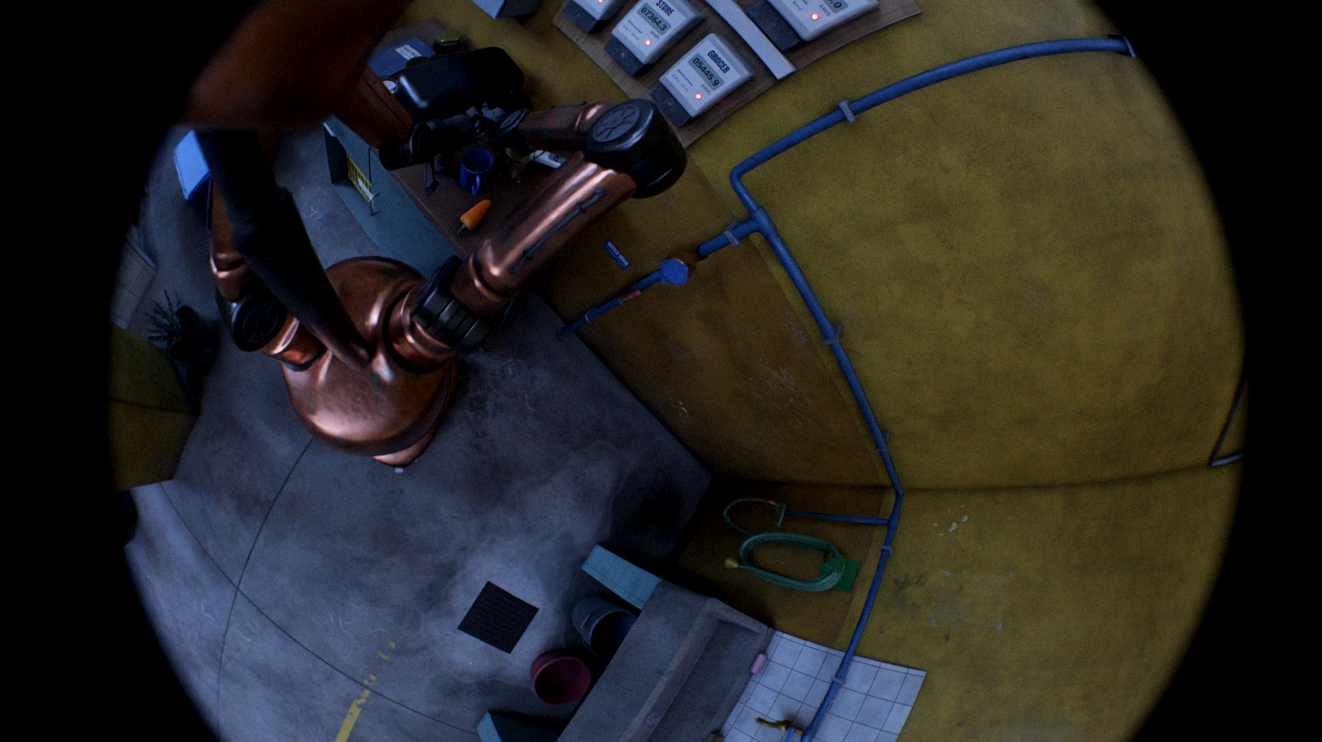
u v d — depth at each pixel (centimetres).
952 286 64.4
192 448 40.2
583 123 34.3
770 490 185.1
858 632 96.2
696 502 212.0
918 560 105.4
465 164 65.1
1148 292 23.5
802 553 144.4
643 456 191.0
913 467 118.4
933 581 95.2
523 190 78.8
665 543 194.1
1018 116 28.2
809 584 120.2
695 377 149.2
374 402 44.5
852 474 143.9
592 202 33.1
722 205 82.6
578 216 34.8
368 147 51.8
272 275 11.5
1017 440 79.2
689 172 79.1
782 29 38.1
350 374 41.8
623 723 77.9
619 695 88.1
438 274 37.8
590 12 44.8
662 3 39.9
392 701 82.5
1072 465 67.4
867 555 122.5
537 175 81.4
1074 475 68.6
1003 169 38.4
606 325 152.6
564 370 166.6
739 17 39.4
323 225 89.8
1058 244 39.1
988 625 68.2
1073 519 64.0
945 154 44.6
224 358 57.4
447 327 39.9
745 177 73.4
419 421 51.8
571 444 165.3
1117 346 38.0
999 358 67.8
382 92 21.0
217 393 54.2
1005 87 25.7
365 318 43.8
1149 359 29.8
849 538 134.0
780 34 39.2
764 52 44.0
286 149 65.0
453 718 99.0
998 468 91.7
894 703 70.8
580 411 170.1
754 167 64.9
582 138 35.0
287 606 63.3
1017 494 89.6
